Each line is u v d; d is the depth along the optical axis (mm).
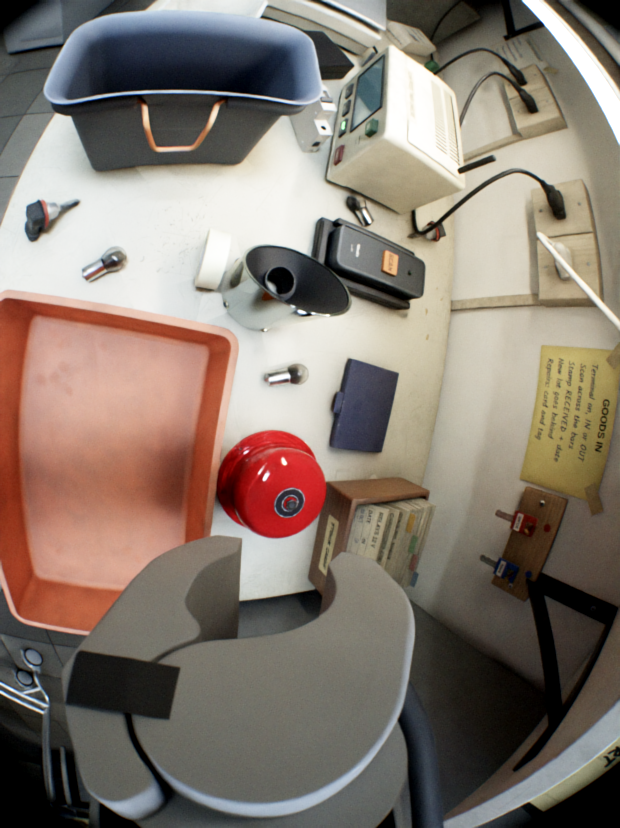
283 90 180
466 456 410
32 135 544
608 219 207
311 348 345
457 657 284
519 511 294
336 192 330
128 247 242
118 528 267
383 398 382
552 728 67
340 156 284
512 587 288
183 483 296
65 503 239
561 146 235
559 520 258
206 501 239
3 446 179
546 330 309
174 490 292
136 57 122
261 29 130
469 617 342
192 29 112
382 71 213
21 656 706
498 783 53
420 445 447
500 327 373
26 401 212
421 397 434
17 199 170
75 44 66
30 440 217
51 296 163
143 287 256
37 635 775
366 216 336
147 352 265
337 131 302
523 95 214
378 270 325
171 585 71
